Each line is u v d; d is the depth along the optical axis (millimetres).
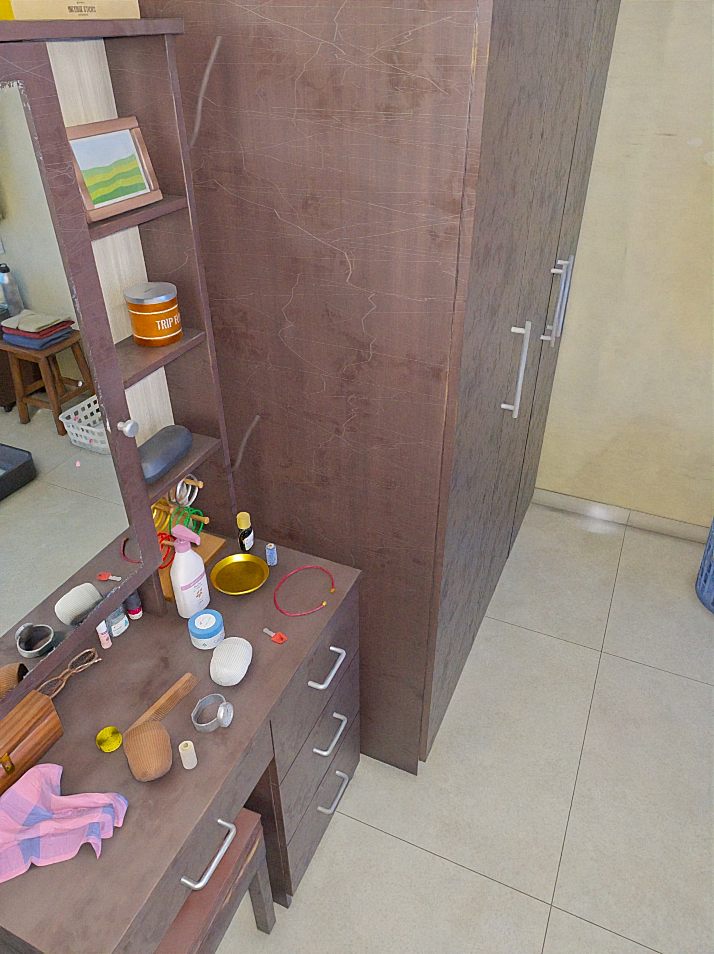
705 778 1846
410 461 1295
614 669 2153
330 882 1630
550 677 2128
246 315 1273
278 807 1325
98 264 1105
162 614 1307
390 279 1115
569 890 1612
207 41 1033
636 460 2597
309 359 1267
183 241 1144
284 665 1214
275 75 1017
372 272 1121
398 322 1150
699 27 1854
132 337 1204
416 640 1560
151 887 907
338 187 1069
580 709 2030
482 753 1911
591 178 2155
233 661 1158
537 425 2364
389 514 1389
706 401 2373
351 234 1101
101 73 1023
